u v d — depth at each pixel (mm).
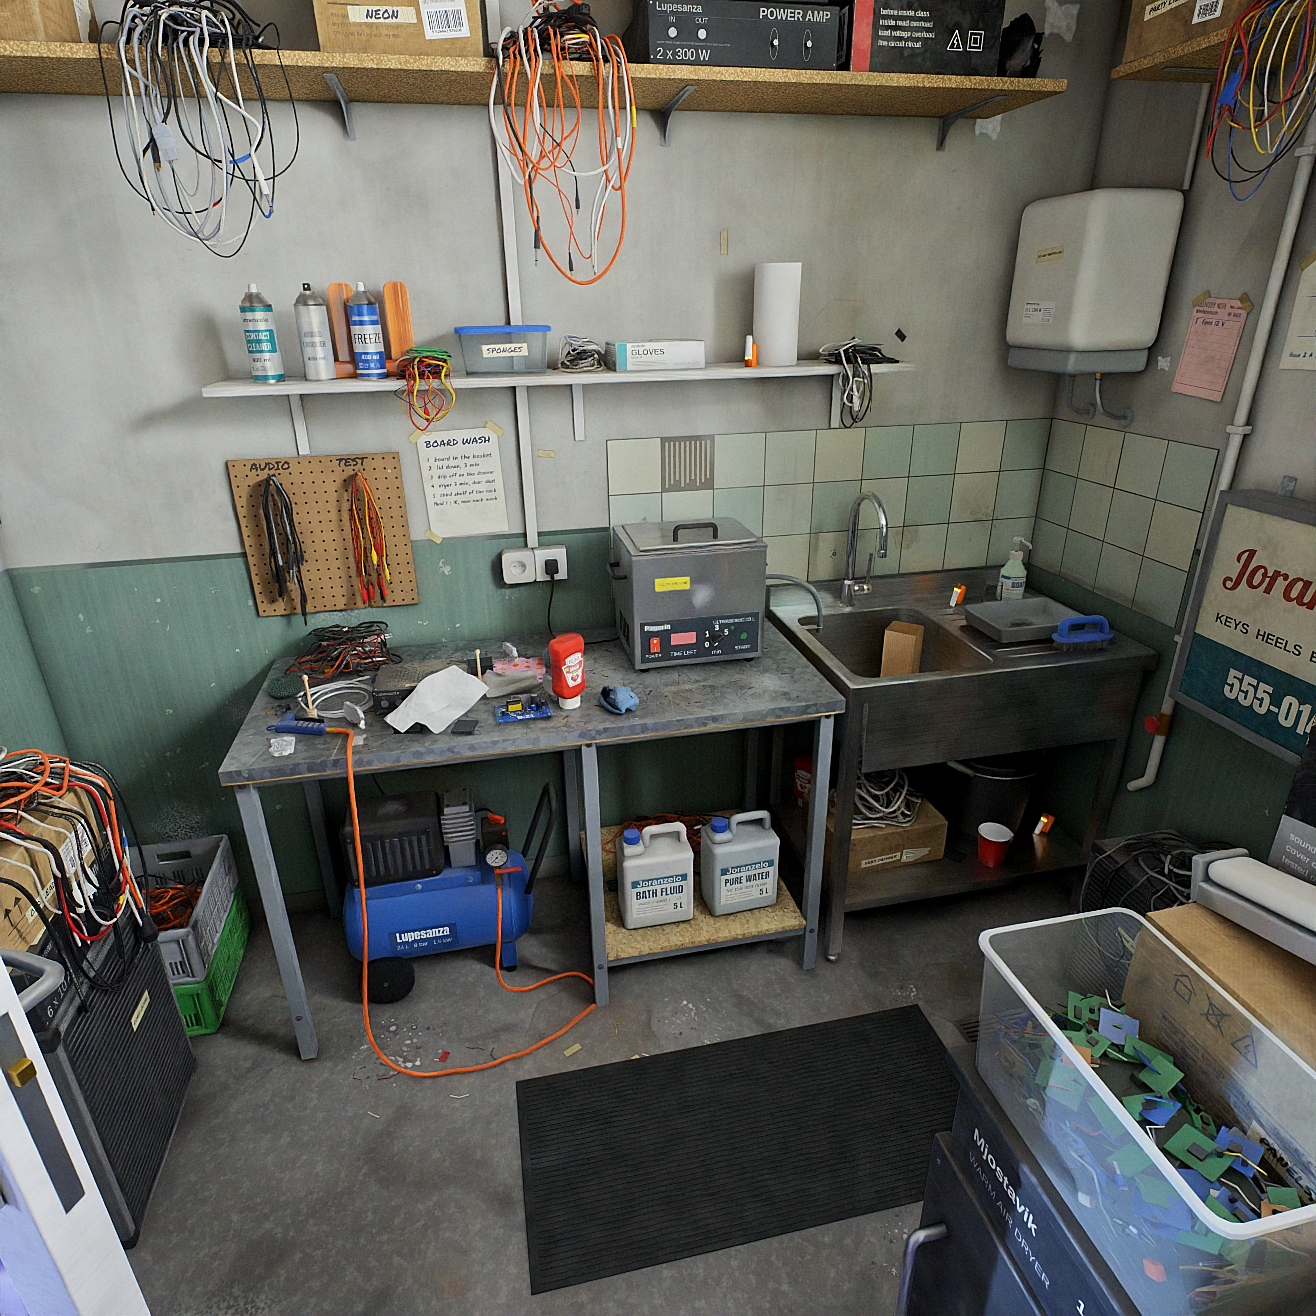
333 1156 1800
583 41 1618
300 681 1996
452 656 2201
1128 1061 823
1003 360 2329
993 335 2295
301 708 1931
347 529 2110
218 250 1841
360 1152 1808
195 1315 1520
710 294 2096
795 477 2327
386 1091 1947
